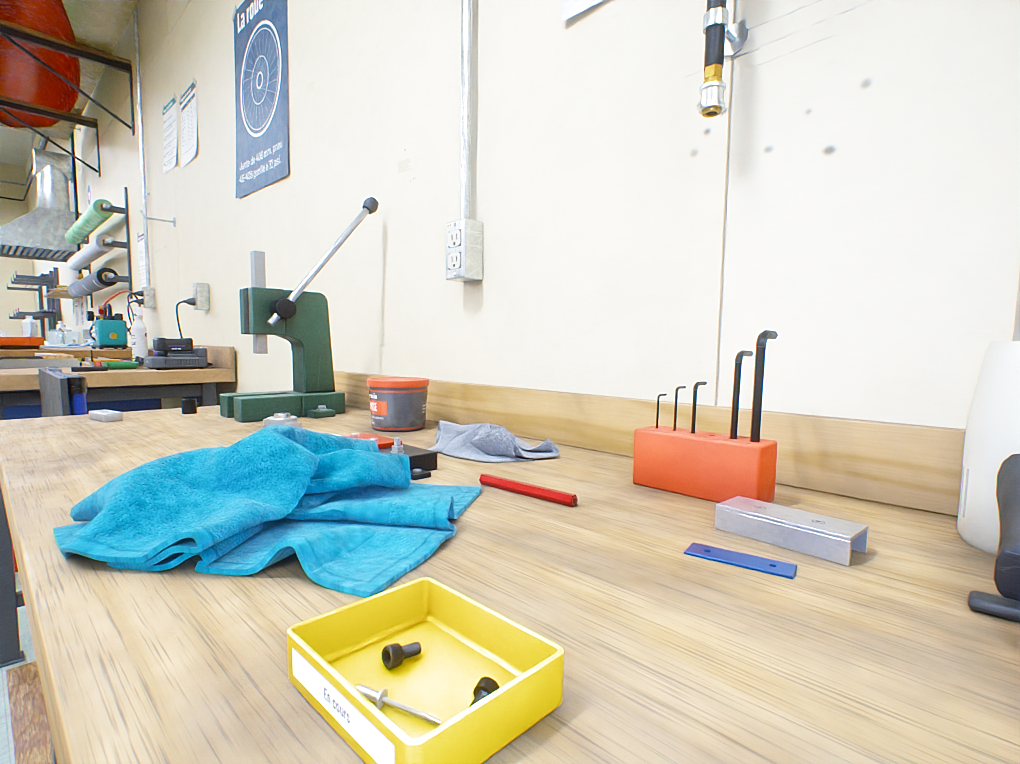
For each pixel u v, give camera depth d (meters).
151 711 0.221
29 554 0.380
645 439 0.575
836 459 0.554
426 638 0.273
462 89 0.943
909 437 0.510
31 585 0.334
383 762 0.183
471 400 0.957
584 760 0.198
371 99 1.200
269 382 1.705
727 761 0.198
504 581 0.346
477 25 0.948
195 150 2.085
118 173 3.135
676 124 0.697
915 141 0.524
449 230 0.965
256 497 0.424
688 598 0.326
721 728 0.215
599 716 0.222
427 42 1.049
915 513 0.498
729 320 0.662
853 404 0.574
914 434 0.507
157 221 2.571
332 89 1.321
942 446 0.493
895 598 0.329
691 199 0.688
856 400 0.572
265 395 1.053
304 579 0.345
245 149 1.732
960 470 0.485
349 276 1.313
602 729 0.214
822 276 0.588
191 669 0.250
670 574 0.359
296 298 1.048
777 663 0.260
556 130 0.836
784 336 0.619
